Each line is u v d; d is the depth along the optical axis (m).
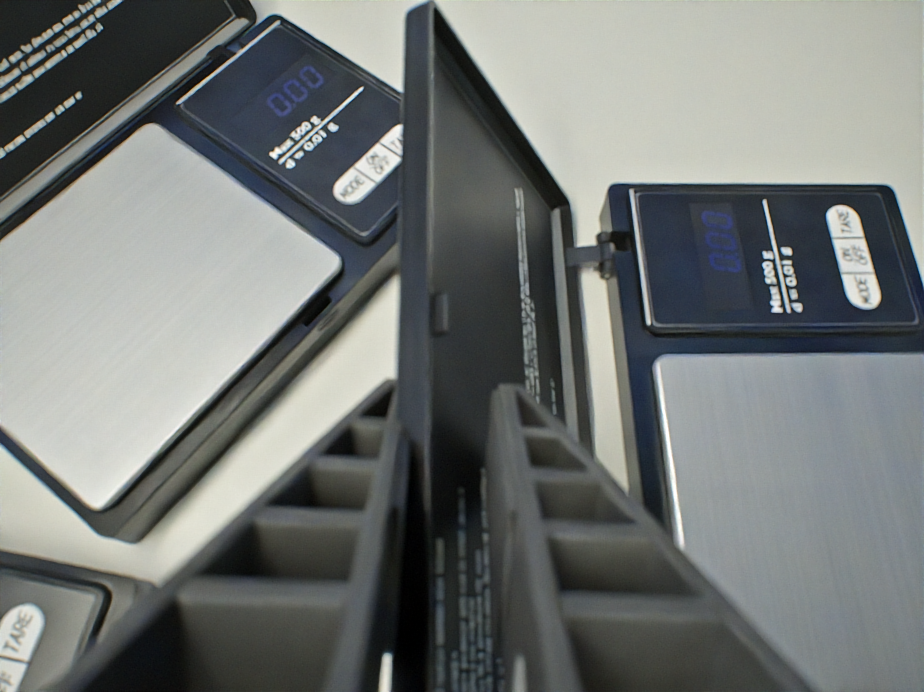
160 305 0.156
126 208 0.166
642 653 0.062
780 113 0.206
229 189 0.169
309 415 0.164
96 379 0.149
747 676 0.058
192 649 0.061
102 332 0.153
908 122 0.206
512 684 0.073
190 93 0.182
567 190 0.192
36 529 0.152
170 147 0.173
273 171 0.173
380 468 0.082
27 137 0.177
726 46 0.216
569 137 0.199
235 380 0.154
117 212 0.165
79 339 0.152
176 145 0.174
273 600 0.059
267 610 0.059
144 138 0.174
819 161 0.199
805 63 0.214
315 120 0.180
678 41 0.216
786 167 0.198
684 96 0.207
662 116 0.204
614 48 0.213
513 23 0.216
